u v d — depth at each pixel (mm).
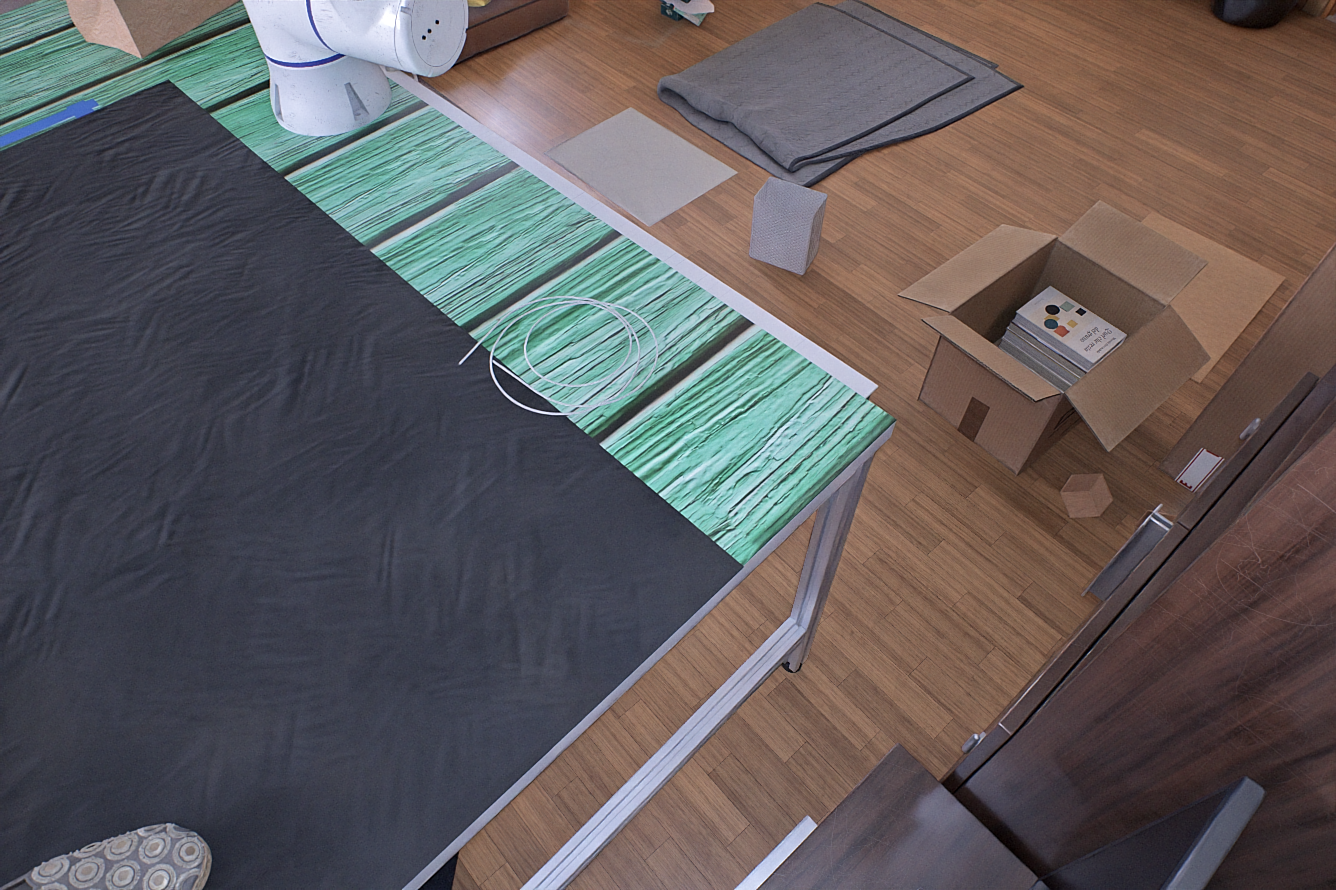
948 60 2959
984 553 1800
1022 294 2060
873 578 1767
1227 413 1714
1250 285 2285
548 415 1034
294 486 974
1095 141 2692
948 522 1847
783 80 2874
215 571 908
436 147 1370
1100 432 1676
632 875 1432
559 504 957
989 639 1683
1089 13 3192
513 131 2737
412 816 759
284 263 1204
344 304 1152
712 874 1433
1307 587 506
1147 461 1941
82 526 943
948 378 1926
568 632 865
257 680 835
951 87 2843
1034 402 1585
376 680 835
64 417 1037
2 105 1463
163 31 1563
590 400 1050
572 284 1175
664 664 1658
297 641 860
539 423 1027
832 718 1591
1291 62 2985
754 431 1019
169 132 1403
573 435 1016
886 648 1674
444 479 979
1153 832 674
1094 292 1959
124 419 1035
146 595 891
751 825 1479
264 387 1064
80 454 1003
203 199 1294
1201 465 1830
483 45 2989
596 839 1265
